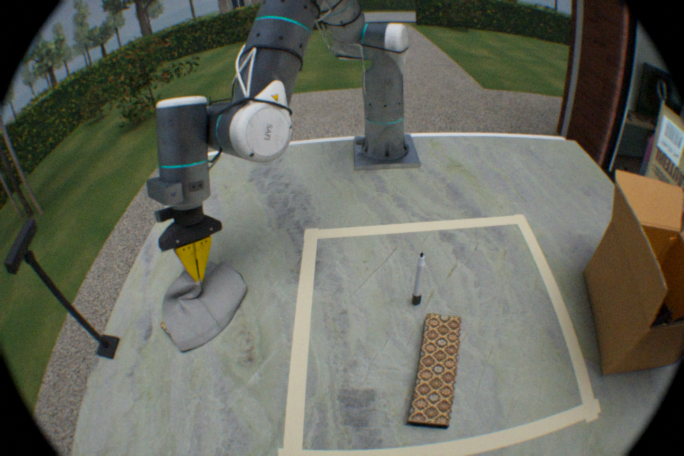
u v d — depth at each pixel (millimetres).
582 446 356
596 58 1797
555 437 390
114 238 2158
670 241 481
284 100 483
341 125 3063
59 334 1478
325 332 626
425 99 3451
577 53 2056
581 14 1760
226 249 821
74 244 2179
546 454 372
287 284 723
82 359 1359
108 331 638
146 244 866
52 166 3862
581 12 1747
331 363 575
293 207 921
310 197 948
